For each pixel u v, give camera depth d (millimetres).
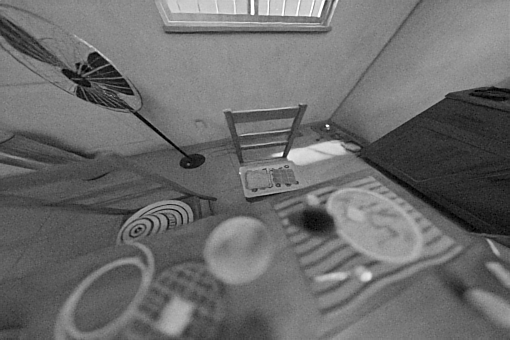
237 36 744
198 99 1022
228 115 471
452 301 220
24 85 711
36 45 414
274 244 281
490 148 659
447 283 236
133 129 1165
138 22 594
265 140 1654
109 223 937
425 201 1045
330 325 203
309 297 224
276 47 855
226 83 973
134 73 756
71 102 841
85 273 248
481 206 760
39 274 248
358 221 306
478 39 741
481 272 246
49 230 906
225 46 769
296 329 200
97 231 900
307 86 1233
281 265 255
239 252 268
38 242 854
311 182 1185
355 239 278
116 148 1294
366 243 274
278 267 253
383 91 1223
